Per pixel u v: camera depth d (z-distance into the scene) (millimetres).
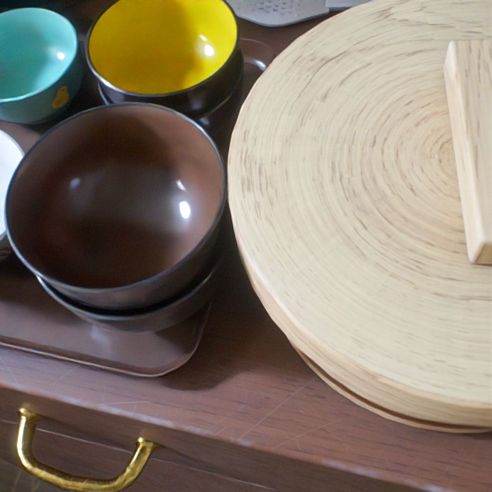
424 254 307
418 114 346
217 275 360
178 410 390
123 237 393
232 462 473
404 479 362
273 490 548
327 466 371
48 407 464
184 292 408
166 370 394
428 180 326
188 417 388
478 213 290
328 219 321
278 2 534
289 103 357
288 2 534
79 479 475
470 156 304
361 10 386
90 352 408
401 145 337
